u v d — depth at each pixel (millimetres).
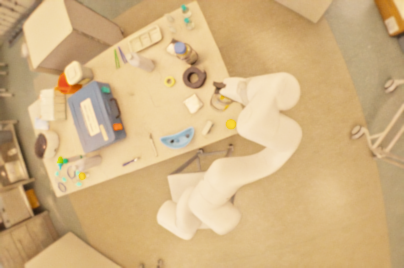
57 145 1321
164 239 2124
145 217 2148
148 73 1134
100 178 1278
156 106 1141
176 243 2096
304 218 1773
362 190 1625
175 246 2103
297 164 1751
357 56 1538
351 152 1628
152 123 1155
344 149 1641
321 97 1653
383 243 1595
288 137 391
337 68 1594
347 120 1615
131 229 2211
